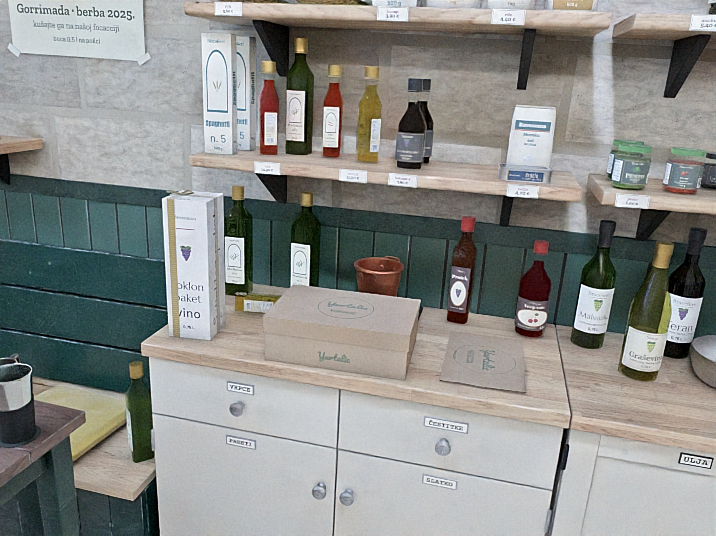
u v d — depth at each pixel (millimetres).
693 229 1306
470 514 1254
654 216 1282
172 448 1402
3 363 1822
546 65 1376
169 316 1334
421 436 1229
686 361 1359
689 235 1317
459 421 1198
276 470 1346
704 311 1443
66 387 1826
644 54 1322
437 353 1335
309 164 1331
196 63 1580
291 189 1616
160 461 1423
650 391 1216
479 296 1571
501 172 1255
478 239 1519
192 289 1306
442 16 1165
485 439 1195
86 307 1848
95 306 1840
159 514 1473
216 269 1332
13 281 1897
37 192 1807
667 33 1148
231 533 1433
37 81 1711
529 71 1388
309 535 1376
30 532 1623
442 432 1215
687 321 1337
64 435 1191
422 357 1312
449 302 1484
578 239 1459
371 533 1331
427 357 1313
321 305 1300
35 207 1834
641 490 1152
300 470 1329
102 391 1885
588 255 1465
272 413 1304
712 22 1058
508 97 1415
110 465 1543
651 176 1389
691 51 1167
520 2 1174
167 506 1459
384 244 1592
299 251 1531
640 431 1091
